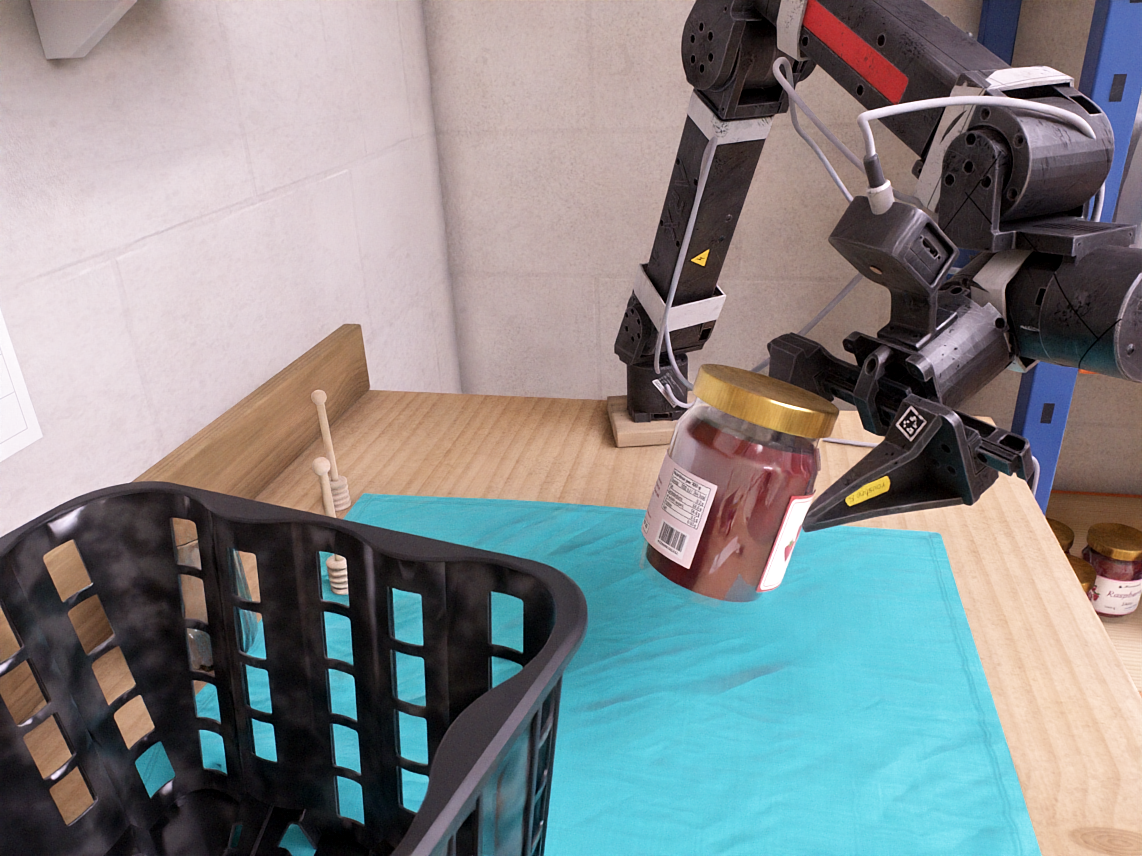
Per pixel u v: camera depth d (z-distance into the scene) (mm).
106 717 444
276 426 828
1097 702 531
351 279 1125
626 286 1433
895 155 1270
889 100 505
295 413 861
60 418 661
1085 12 1151
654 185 1355
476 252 1458
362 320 1163
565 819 467
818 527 435
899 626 601
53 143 641
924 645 582
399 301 1280
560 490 793
